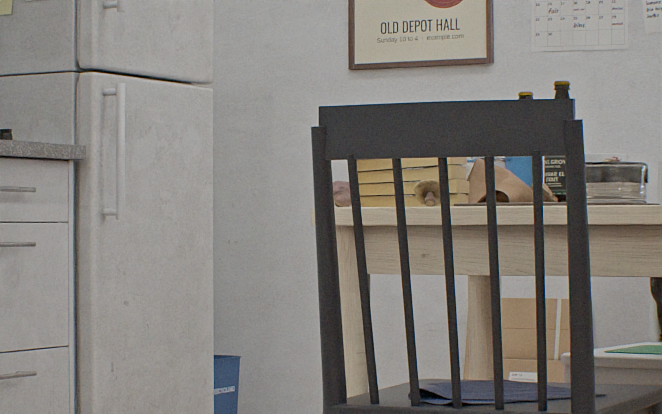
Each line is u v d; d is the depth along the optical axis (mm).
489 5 4934
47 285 4030
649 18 4719
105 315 4177
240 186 5355
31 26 4232
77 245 4172
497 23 4943
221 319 5385
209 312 4618
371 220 2721
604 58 4786
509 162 3071
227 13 5382
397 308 5092
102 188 4169
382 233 2755
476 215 2634
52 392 4043
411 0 5067
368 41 5135
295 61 5264
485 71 4961
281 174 5285
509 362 4816
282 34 5286
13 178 3915
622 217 2521
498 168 2972
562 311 4784
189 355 4525
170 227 4445
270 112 5305
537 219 2232
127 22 4268
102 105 4170
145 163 4341
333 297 2376
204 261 4597
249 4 5344
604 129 4785
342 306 2772
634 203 2620
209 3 4625
